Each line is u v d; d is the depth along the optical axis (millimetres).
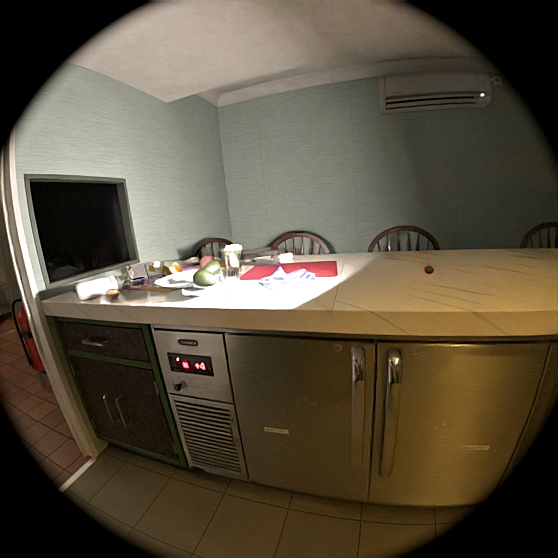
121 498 1054
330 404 827
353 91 2283
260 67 1570
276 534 905
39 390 1902
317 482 935
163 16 965
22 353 2572
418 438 772
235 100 2582
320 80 2315
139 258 1692
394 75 1986
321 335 780
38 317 1080
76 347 1138
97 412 1234
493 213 2212
